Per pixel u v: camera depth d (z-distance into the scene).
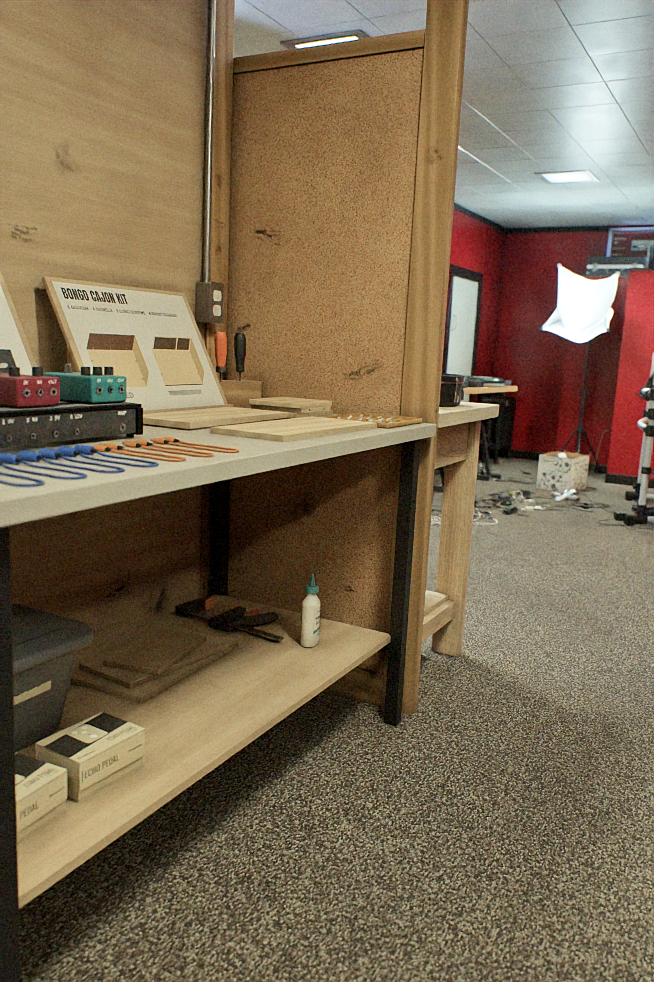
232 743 1.456
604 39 2.784
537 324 7.148
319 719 2.085
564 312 6.025
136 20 1.813
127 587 2.034
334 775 1.818
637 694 2.335
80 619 1.904
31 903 1.367
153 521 2.089
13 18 1.539
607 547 4.112
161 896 1.399
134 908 1.367
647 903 1.442
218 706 1.599
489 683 2.362
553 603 3.148
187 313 2.007
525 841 1.608
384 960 1.279
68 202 1.712
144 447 1.284
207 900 1.395
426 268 1.943
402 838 1.598
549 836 1.628
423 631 2.310
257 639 1.965
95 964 1.242
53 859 1.113
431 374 1.973
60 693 1.439
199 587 2.303
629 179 4.957
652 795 1.800
